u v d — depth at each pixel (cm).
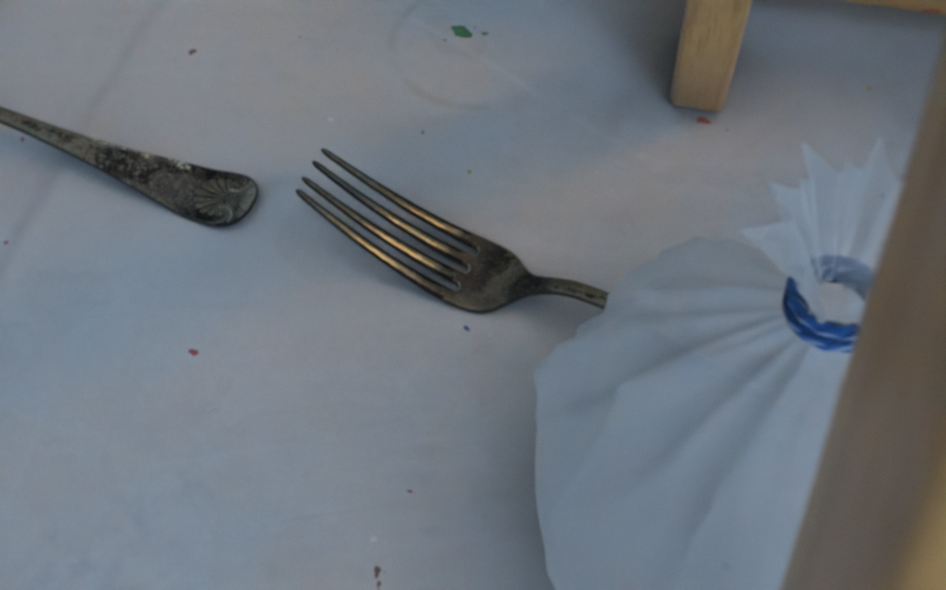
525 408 38.9
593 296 39.4
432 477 37.7
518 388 39.3
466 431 38.5
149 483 37.8
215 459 38.2
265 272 41.7
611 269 41.6
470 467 37.9
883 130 44.5
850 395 11.0
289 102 45.6
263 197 43.4
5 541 36.9
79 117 45.4
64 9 48.2
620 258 41.8
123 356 40.1
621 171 43.7
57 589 36.1
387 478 37.8
